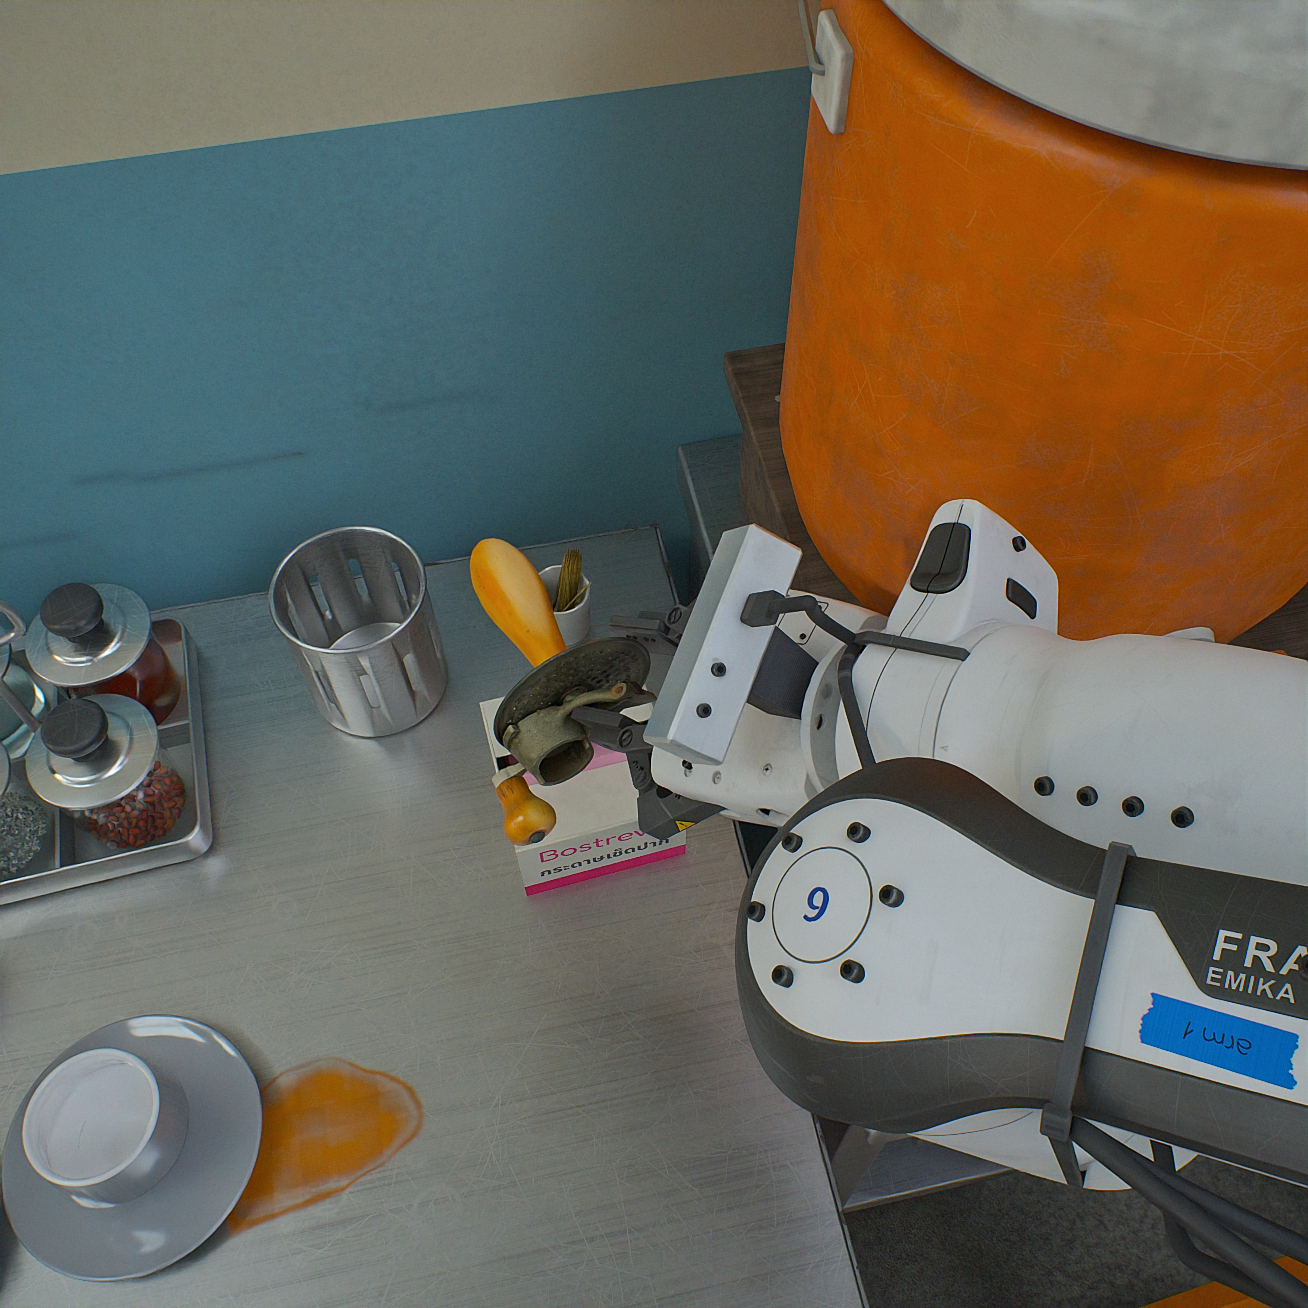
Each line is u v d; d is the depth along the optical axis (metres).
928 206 0.491
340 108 0.704
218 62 0.668
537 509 1.022
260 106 0.693
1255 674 0.378
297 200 0.746
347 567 0.903
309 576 0.887
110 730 0.809
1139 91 0.405
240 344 0.824
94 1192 0.687
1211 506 0.550
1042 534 0.582
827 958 0.324
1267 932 0.276
